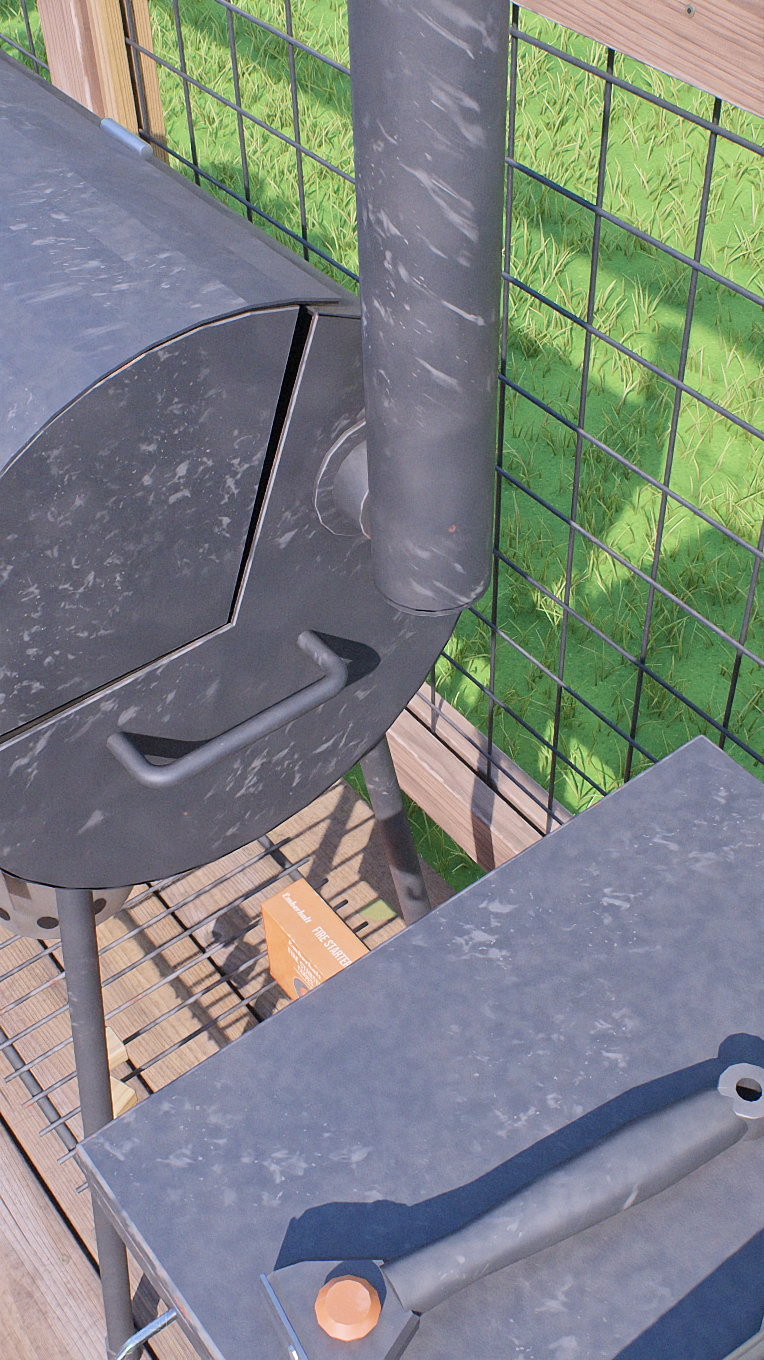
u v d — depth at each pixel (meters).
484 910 0.761
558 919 0.756
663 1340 0.611
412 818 2.442
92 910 1.053
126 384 0.761
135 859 0.989
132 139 0.941
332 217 3.729
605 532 2.876
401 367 0.763
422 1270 0.602
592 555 2.809
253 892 1.579
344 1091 0.692
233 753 0.905
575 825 0.797
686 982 0.728
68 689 0.860
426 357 0.755
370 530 0.880
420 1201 0.655
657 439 3.099
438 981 0.732
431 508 0.824
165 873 1.018
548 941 0.747
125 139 0.945
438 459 0.800
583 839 0.790
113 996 1.740
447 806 1.749
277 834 1.897
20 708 0.845
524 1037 0.709
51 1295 1.500
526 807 1.700
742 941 0.743
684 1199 0.652
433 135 0.671
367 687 1.041
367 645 1.013
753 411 3.175
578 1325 0.616
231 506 0.857
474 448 0.805
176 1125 0.683
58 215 0.847
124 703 0.896
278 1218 0.651
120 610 0.850
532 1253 0.619
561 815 1.690
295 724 1.014
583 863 0.779
